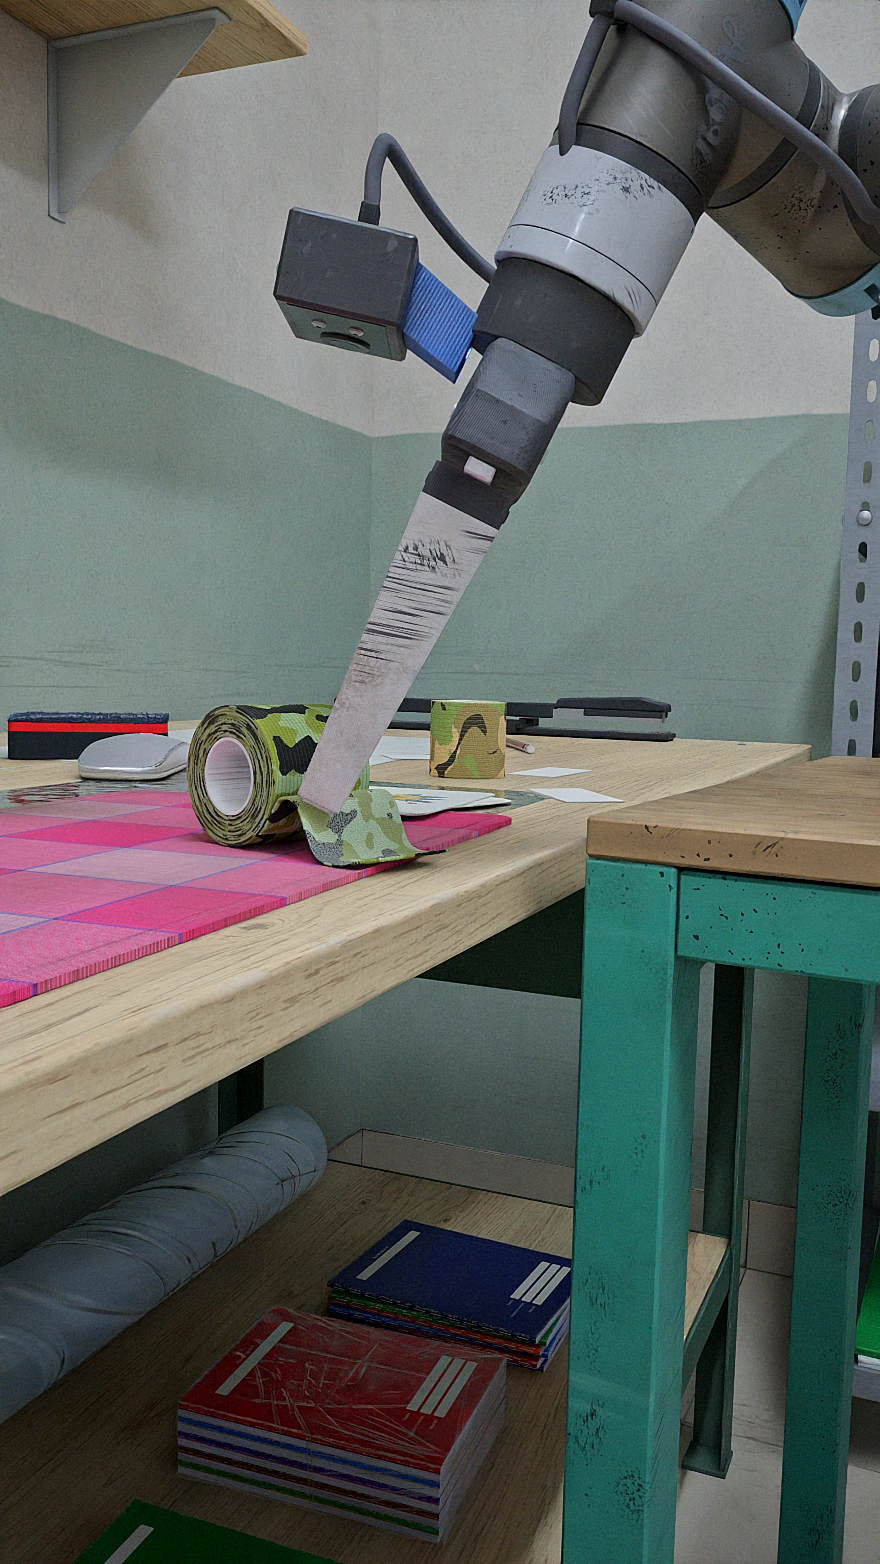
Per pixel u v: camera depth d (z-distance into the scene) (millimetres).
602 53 458
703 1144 1796
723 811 516
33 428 1243
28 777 789
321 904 412
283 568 1693
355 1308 1138
